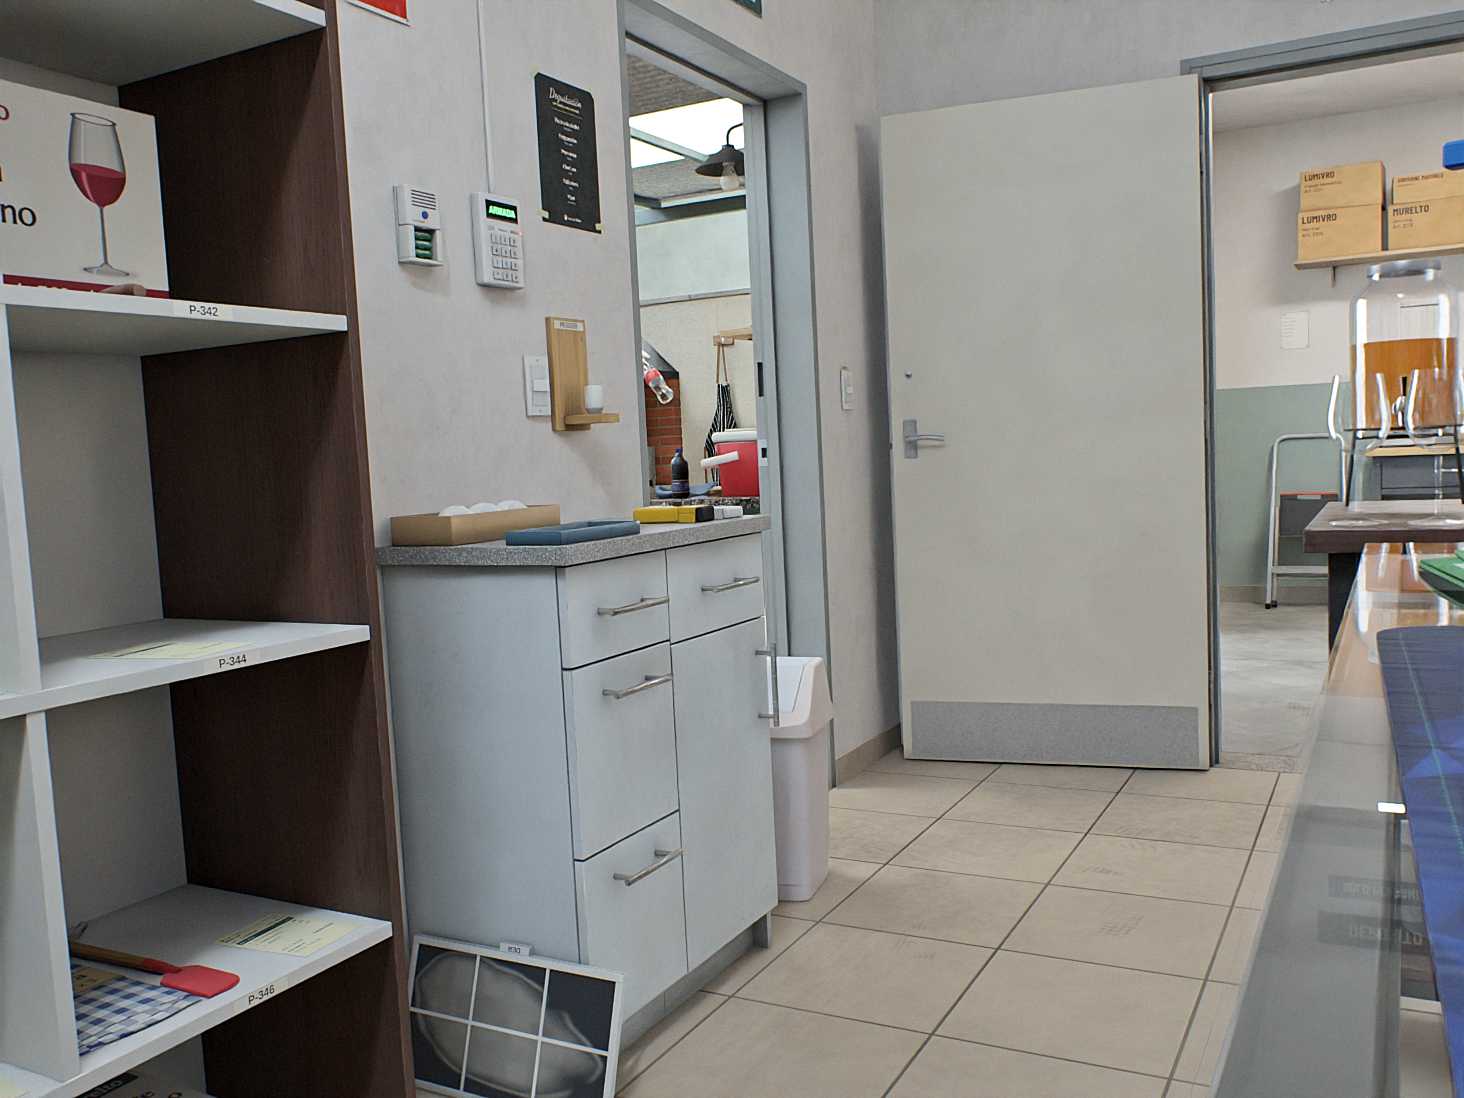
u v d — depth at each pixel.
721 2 3.161
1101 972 2.387
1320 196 6.601
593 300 2.663
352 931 1.549
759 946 2.590
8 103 1.318
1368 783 0.321
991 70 3.897
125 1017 1.312
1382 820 0.291
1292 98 6.392
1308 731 4.164
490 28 2.363
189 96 1.602
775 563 3.763
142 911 1.654
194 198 1.616
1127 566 3.751
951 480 3.902
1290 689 4.833
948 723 3.979
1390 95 6.416
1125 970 2.391
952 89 3.961
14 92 1.324
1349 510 2.136
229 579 1.656
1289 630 6.205
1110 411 3.724
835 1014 2.267
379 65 2.108
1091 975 2.376
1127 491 3.730
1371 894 0.246
